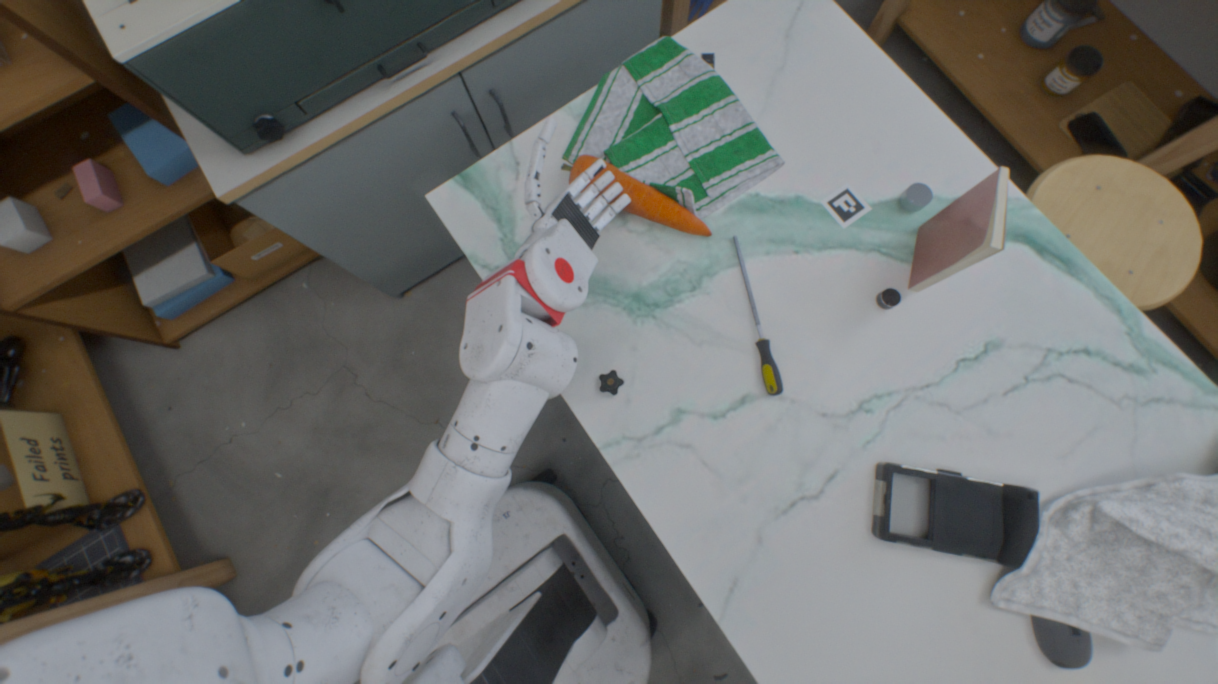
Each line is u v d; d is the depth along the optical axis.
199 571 1.354
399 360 1.569
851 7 1.775
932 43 1.553
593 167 0.698
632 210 0.791
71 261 1.170
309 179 0.971
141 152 1.166
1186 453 0.719
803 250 0.799
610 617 1.088
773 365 0.739
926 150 0.827
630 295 0.793
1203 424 0.726
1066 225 0.943
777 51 0.874
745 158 0.827
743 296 0.787
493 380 0.488
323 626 0.415
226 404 1.558
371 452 1.514
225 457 1.525
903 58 1.727
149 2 0.674
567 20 1.000
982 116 1.673
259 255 1.497
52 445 1.342
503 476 0.519
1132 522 0.609
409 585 0.476
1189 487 0.614
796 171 0.827
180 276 1.499
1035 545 0.654
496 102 1.080
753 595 0.699
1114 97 1.492
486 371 0.468
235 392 1.565
